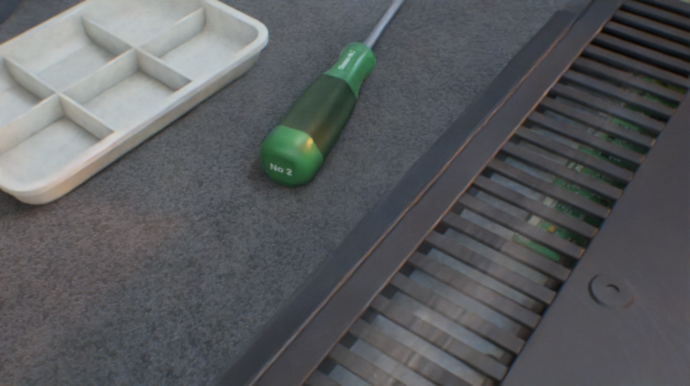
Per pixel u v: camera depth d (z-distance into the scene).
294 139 0.376
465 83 0.453
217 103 0.443
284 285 0.351
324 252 0.365
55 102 0.422
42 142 0.417
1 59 0.446
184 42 0.479
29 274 0.358
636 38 0.371
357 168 0.404
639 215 0.290
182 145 0.418
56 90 0.422
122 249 0.367
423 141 0.418
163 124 0.420
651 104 0.335
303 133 0.379
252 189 0.394
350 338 0.301
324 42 0.483
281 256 0.363
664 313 0.259
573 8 0.506
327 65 0.466
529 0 0.514
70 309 0.344
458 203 0.297
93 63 0.466
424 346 0.307
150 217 0.382
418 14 0.504
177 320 0.339
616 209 0.292
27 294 0.350
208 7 0.479
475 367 0.246
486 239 0.283
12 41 0.450
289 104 0.441
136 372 0.321
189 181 0.399
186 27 0.474
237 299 0.346
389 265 0.275
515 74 0.425
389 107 0.438
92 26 0.470
